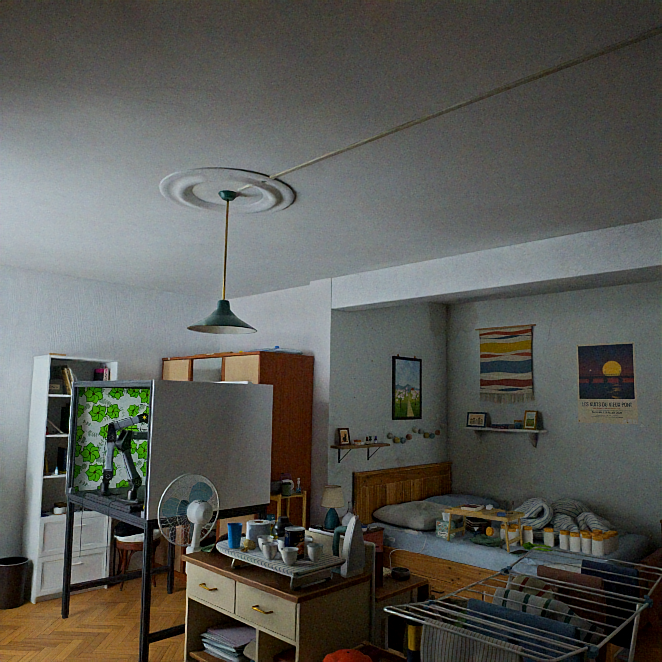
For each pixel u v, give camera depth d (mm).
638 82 1827
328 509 4681
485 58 1727
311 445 4848
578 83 1847
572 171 2557
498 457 5592
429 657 1585
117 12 1542
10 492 4527
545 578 2135
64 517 4464
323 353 4872
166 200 3045
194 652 2634
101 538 4673
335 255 4147
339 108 2051
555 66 1751
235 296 5880
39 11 1536
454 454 5934
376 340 5277
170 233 3660
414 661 2009
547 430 5281
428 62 1756
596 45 1644
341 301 4784
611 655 3365
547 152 2370
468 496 5482
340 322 4939
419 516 4612
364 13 1536
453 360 6052
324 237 3693
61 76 1859
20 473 4592
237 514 3728
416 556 4395
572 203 2967
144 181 2779
